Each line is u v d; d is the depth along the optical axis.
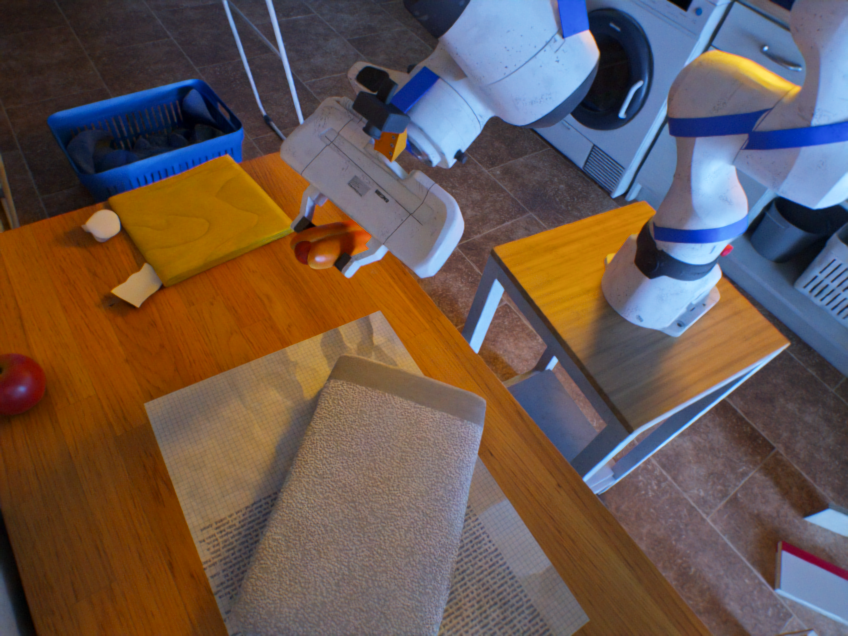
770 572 1.444
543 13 0.382
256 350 0.634
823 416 1.794
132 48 2.509
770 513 1.550
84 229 0.692
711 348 0.865
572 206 2.266
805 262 2.091
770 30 1.622
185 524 0.508
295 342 0.648
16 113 2.118
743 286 2.112
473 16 0.377
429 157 0.503
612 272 0.894
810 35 0.536
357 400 0.564
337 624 0.442
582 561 0.542
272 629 0.433
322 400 0.563
